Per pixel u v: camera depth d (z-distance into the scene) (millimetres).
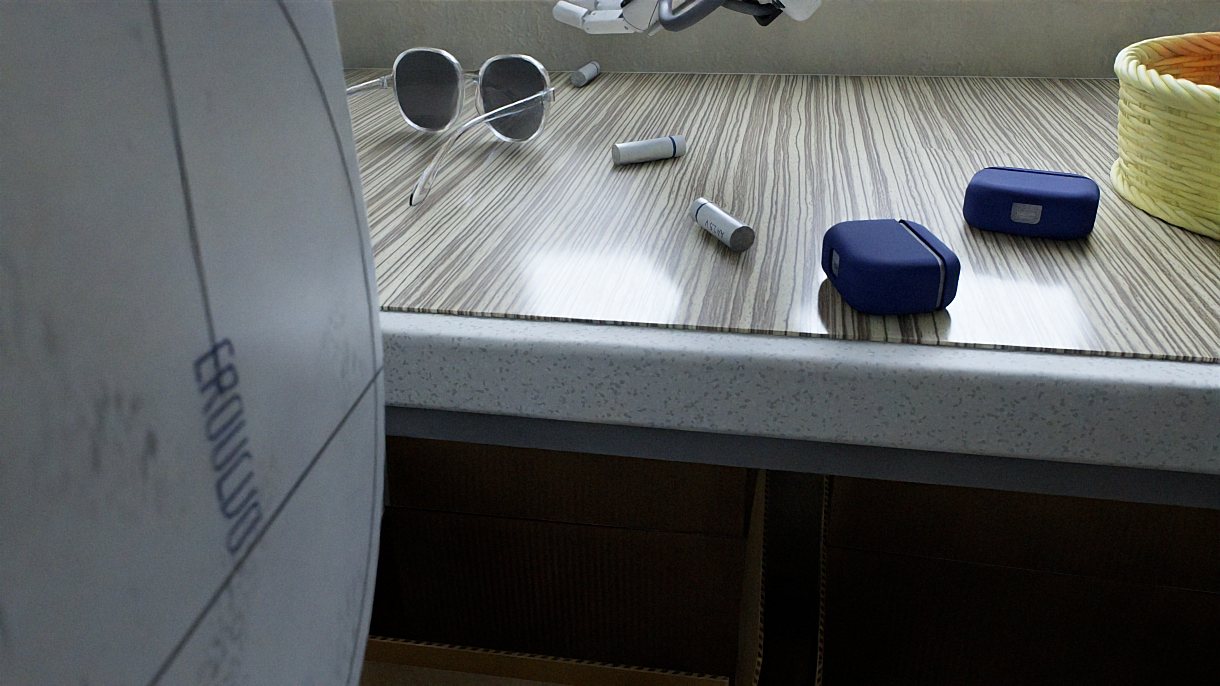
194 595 102
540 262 462
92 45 84
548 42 969
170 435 97
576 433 429
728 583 983
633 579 1003
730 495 943
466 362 398
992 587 919
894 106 747
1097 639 918
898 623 965
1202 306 399
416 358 402
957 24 887
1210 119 449
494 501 993
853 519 925
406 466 999
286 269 130
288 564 129
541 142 671
